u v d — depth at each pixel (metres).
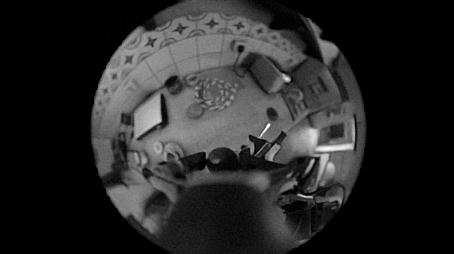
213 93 0.403
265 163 0.081
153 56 0.112
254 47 0.297
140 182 0.208
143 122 0.262
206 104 0.391
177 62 0.255
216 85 0.414
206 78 0.412
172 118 0.349
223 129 0.387
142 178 0.227
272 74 0.328
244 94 0.437
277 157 1.399
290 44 0.187
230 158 0.113
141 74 0.141
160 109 0.301
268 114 0.434
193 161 0.094
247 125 0.410
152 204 0.296
